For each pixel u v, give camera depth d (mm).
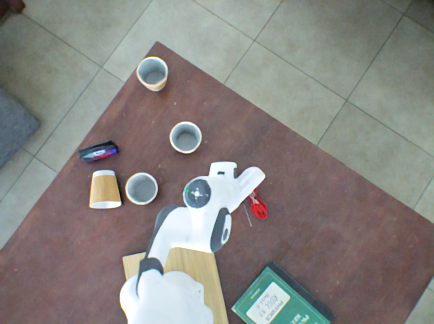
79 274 1657
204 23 2731
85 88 2671
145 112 1742
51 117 2646
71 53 2700
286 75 2690
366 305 1649
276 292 1641
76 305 1642
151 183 1701
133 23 2728
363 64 2703
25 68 2685
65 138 2629
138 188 1698
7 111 2233
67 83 2674
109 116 1739
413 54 2713
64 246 1671
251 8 2746
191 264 1653
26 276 1655
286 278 1647
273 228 1685
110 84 2675
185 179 1708
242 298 1637
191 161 1717
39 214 1686
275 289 1642
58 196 1696
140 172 1710
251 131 1735
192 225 1155
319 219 1691
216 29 2726
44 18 2729
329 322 1628
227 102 1750
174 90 1755
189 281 1595
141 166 1713
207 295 1639
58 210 1689
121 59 2697
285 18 2739
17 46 2703
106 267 1661
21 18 2728
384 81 2689
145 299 1018
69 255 1666
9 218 2564
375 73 2696
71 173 1708
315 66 2699
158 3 2747
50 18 2729
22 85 2671
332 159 1722
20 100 2658
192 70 1766
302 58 2705
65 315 1637
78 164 1713
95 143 1724
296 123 2651
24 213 2569
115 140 1726
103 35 2716
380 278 1663
